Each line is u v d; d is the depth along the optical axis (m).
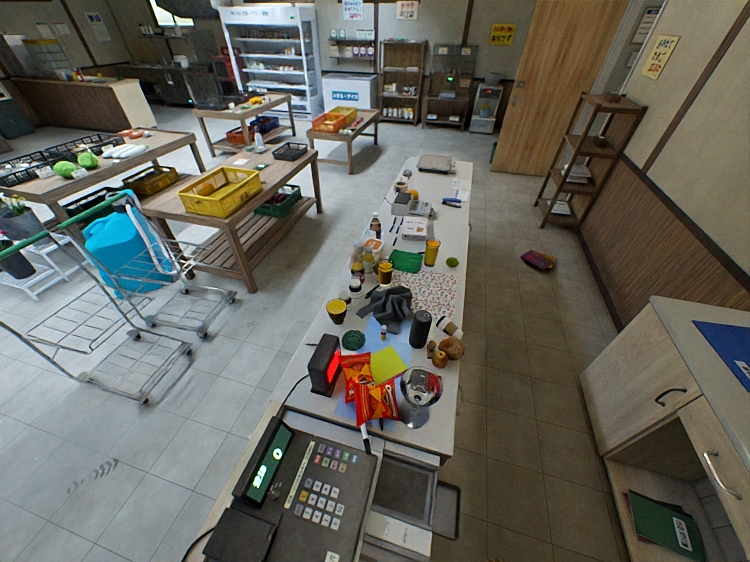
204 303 2.521
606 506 1.493
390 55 6.183
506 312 2.467
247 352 2.159
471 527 1.428
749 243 1.470
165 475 1.580
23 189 2.536
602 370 1.708
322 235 3.310
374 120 5.108
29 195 2.455
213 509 0.804
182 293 2.610
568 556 1.353
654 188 2.224
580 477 1.586
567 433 1.753
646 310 1.458
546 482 1.568
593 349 2.198
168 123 6.649
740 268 1.485
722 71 1.830
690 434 1.112
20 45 5.526
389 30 5.927
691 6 2.221
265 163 2.911
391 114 6.637
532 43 3.600
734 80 1.734
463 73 5.847
